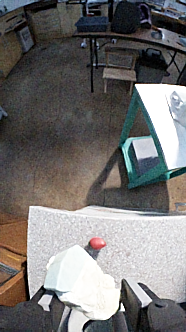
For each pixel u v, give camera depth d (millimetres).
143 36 704
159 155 478
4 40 1127
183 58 1773
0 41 1064
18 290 209
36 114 1351
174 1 927
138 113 1334
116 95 1404
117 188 1131
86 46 1754
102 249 203
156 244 202
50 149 1232
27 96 1442
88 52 1706
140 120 1310
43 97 1421
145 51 1076
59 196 1116
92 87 1338
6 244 388
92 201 1104
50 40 1961
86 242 206
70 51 1736
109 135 1263
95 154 1213
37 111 1363
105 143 1241
